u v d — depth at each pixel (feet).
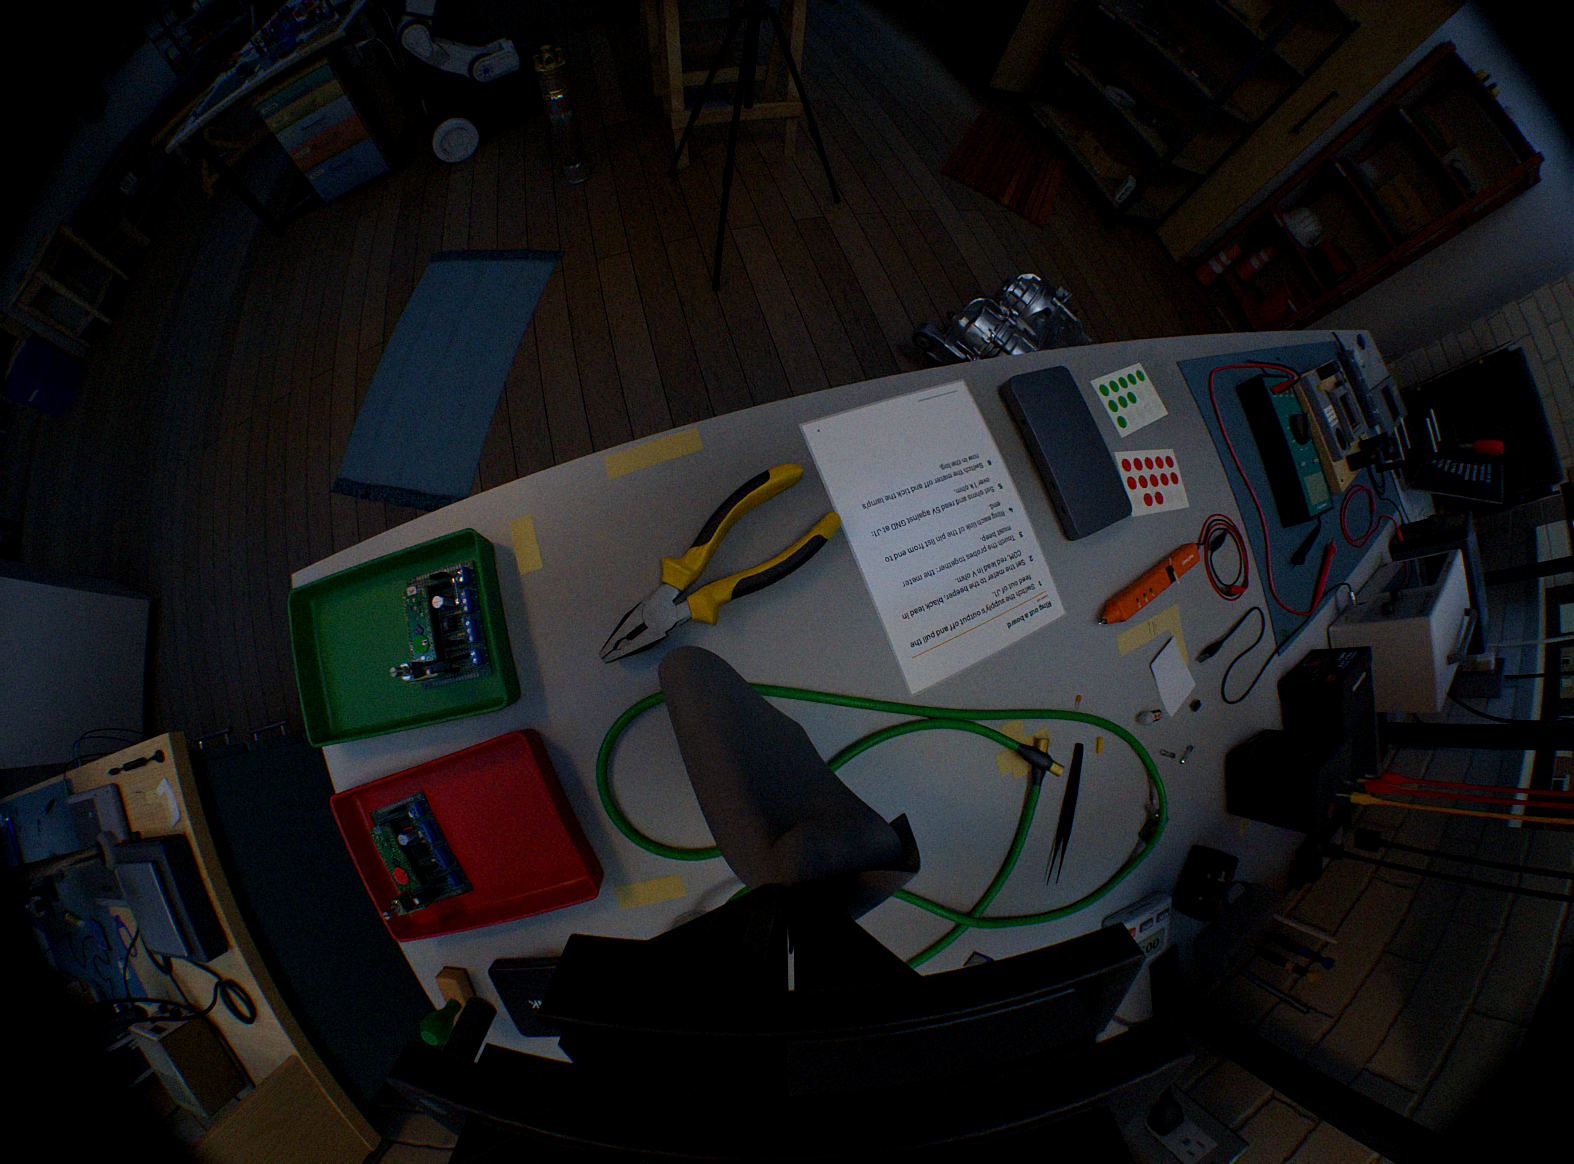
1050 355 1.298
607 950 0.182
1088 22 4.202
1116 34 4.414
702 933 0.237
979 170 5.411
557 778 0.894
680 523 1.047
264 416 3.399
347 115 2.848
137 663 2.259
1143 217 5.459
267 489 3.307
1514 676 0.919
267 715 2.943
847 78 5.569
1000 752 1.065
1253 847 1.139
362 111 3.017
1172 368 1.403
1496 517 2.147
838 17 6.114
